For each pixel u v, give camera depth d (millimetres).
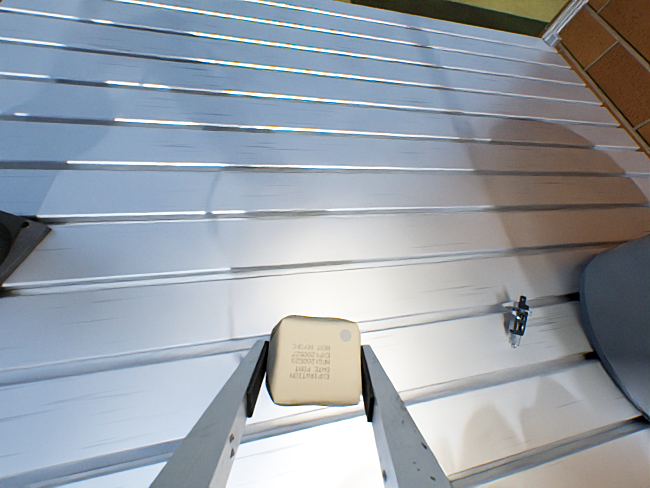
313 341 108
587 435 224
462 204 300
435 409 198
